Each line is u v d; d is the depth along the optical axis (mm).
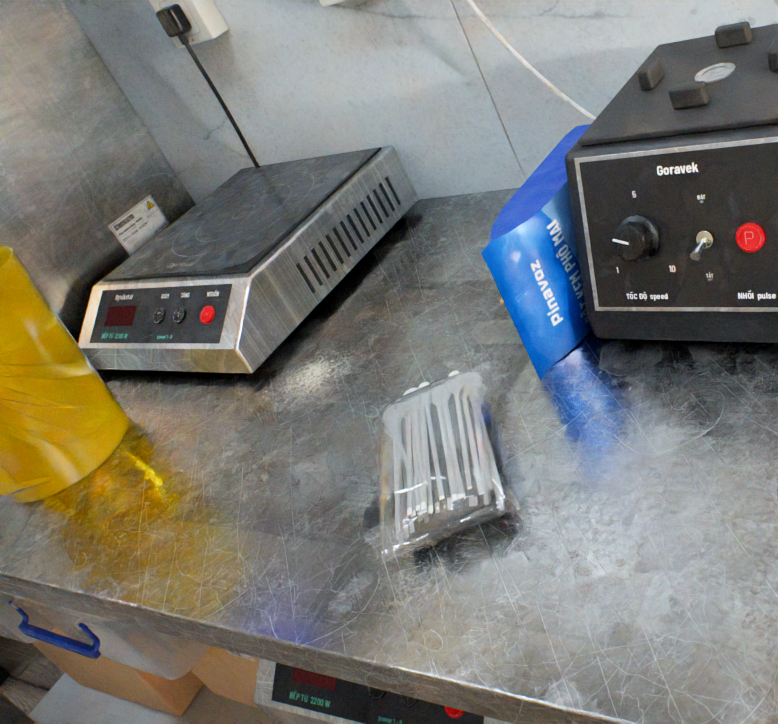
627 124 796
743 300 751
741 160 721
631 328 827
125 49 1434
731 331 773
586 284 835
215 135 1476
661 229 776
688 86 765
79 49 1260
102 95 1286
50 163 1219
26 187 1190
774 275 730
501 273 813
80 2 1407
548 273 838
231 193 1341
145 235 1336
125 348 1151
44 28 1218
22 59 1192
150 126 1529
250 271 1071
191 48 1302
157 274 1168
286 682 940
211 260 1138
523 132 1215
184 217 1327
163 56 1408
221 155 1501
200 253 1174
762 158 711
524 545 694
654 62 845
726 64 824
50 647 1578
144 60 1432
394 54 1220
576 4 1065
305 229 1130
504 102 1197
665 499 681
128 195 1316
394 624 675
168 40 1381
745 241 733
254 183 1341
